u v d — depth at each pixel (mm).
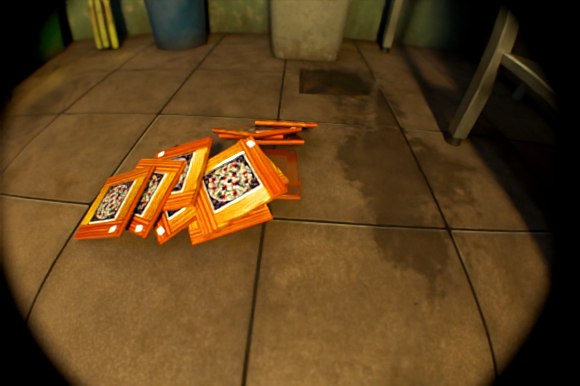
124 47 1027
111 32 958
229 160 364
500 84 886
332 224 396
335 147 537
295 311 302
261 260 349
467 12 1009
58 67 893
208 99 674
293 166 438
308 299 313
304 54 887
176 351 264
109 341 264
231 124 589
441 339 277
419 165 507
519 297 308
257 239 372
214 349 268
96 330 271
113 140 536
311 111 643
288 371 256
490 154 545
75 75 816
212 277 329
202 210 325
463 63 1025
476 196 448
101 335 268
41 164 476
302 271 339
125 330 275
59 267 323
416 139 571
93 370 239
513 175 496
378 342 277
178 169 352
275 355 267
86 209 399
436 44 1137
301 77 795
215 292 315
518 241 376
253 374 253
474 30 1061
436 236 384
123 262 337
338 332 286
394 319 296
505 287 320
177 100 667
